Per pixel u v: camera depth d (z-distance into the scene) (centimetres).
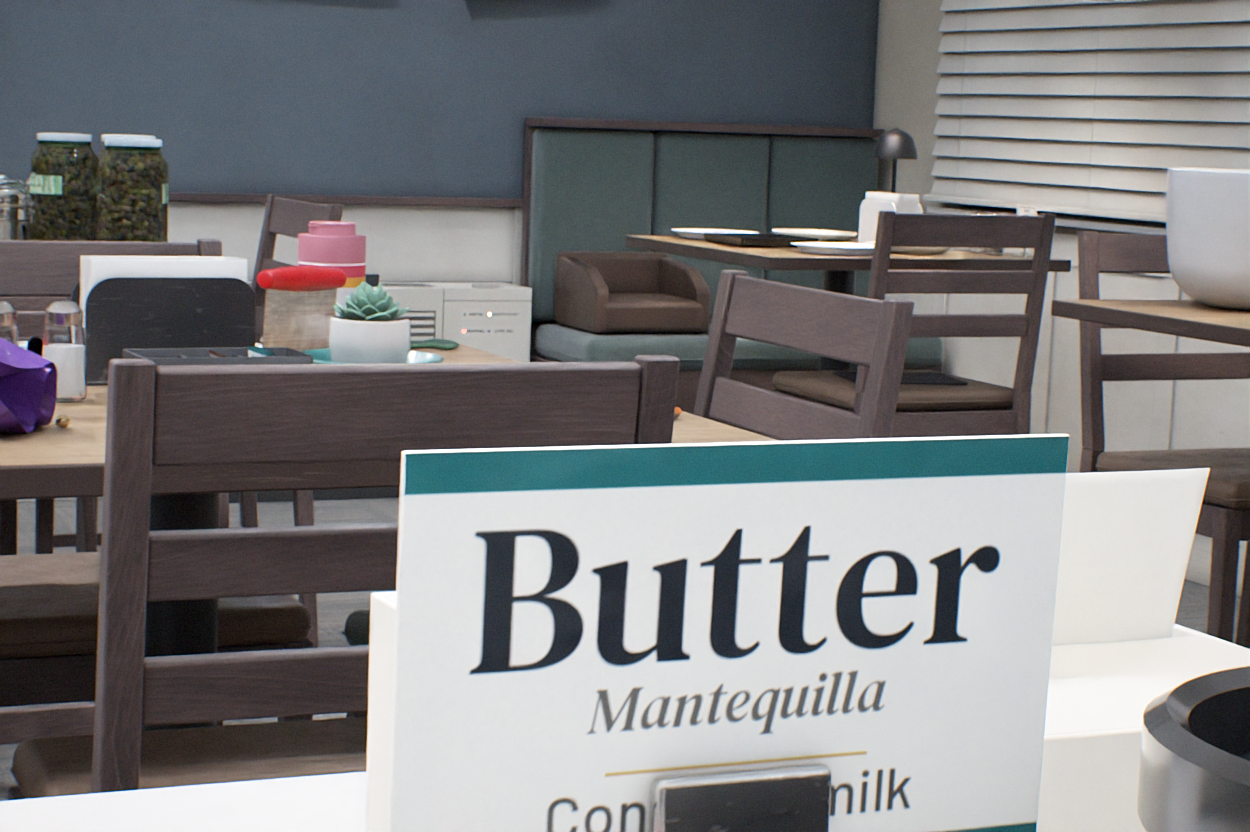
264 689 170.8
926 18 652.9
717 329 276.9
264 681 170.6
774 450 28.4
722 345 276.8
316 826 58.5
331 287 267.4
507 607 27.4
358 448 167.9
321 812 59.7
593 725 28.1
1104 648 50.0
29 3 583.0
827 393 509.1
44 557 289.1
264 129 610.6
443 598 27.1
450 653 27.2
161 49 597.3
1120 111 562.7
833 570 29.0
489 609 27.3
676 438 211.5
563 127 628.3
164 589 165.7
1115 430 574.8
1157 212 549.7
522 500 27.2
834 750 29.5
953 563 29.7
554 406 172.7
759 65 664.1
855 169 665.6
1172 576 50.7
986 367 627.4
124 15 592.5
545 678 27.7
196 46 600.7
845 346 249.2
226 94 605.4
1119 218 580.7
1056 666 48.1
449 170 632.0
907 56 662.6
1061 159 585.0
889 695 29.7
